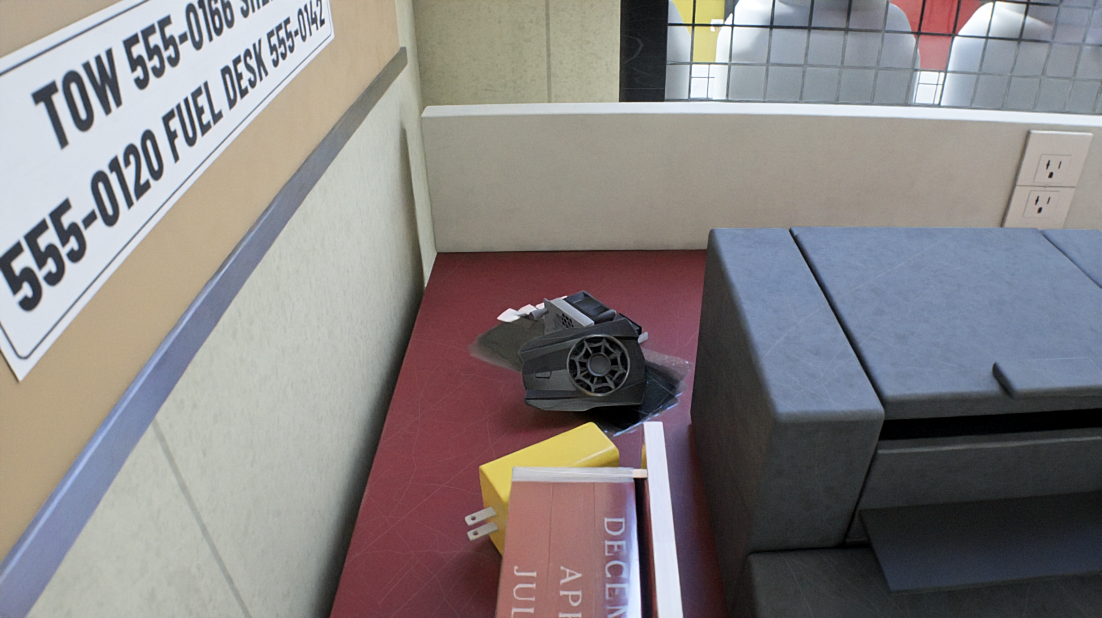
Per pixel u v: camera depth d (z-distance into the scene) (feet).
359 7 1.501
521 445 1.564
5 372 0.514
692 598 1.228
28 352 0.539
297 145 1.169
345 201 1.578
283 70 1.094
